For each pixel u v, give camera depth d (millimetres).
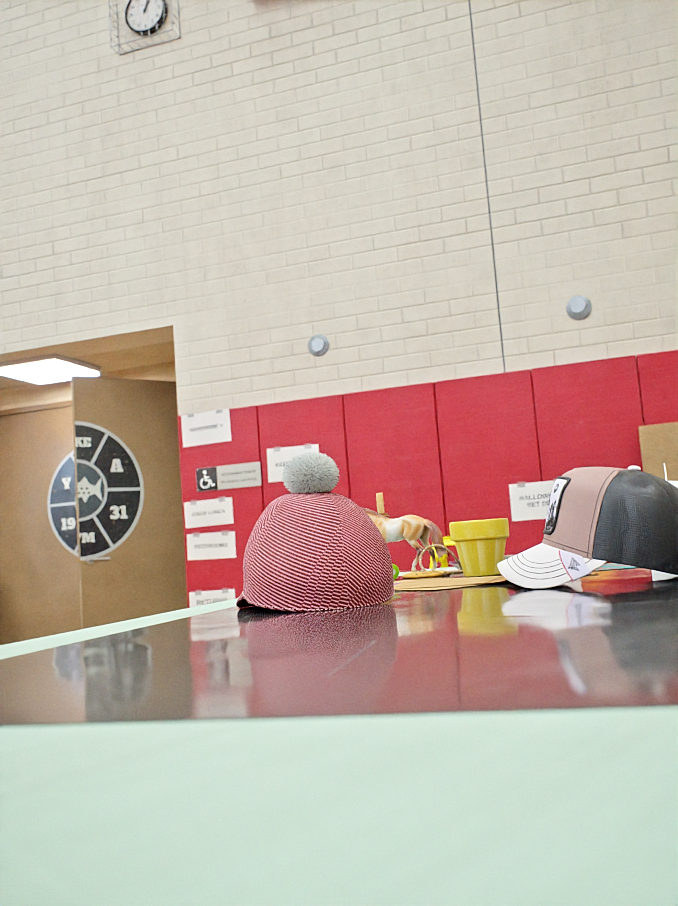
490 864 172
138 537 6445
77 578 7348
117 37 6382
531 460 5165
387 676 426
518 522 5160
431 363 5465
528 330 5292
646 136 5164
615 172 5204
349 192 5732
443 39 5611
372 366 5586
